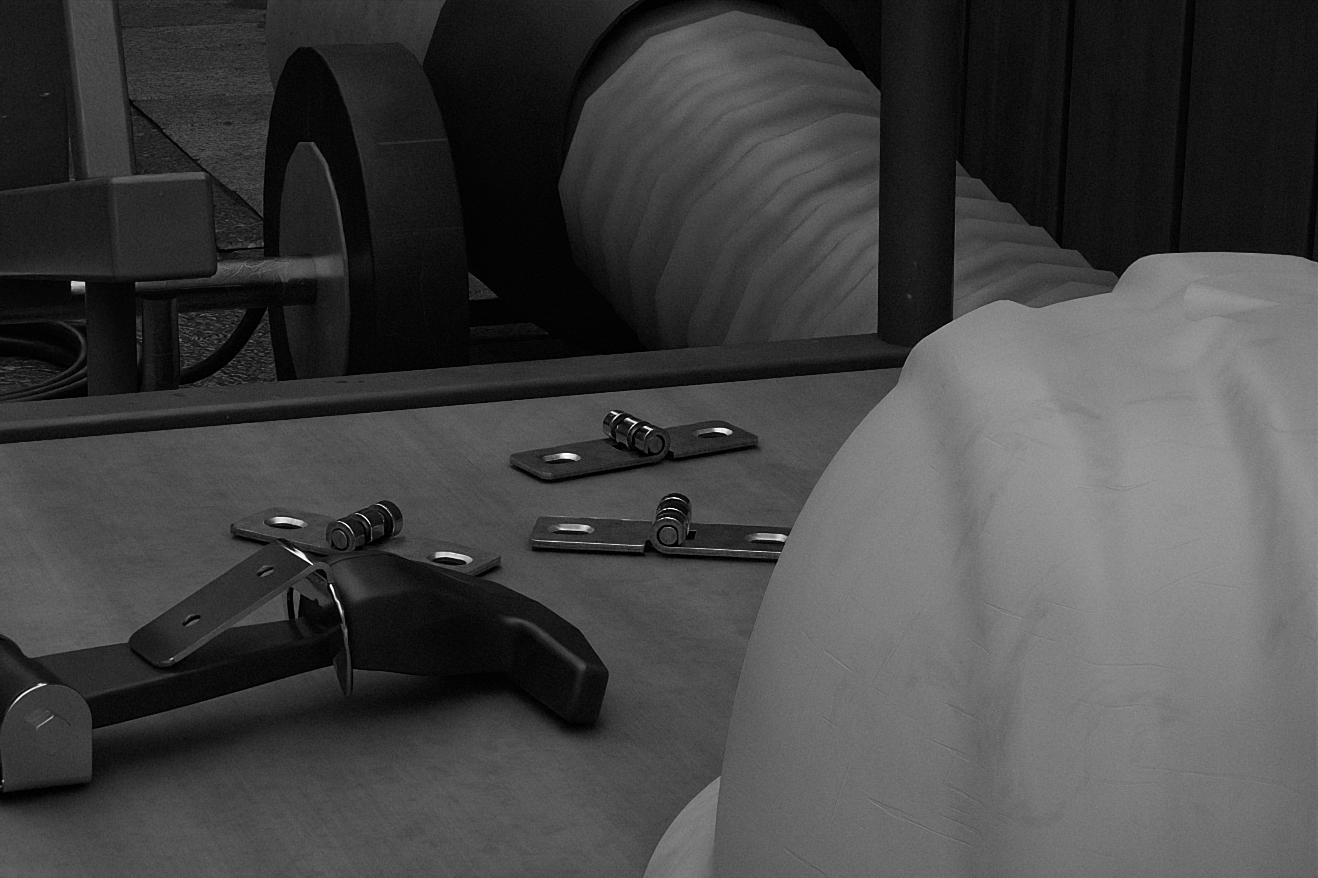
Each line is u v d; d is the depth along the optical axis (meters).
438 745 0.743
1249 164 1.339
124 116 1.162
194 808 0.706
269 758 0.734
